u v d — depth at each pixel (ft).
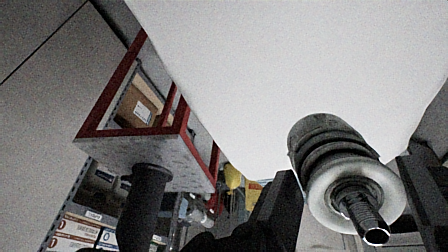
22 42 2.427
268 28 0.792
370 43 0.792
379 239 0.229
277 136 1.353
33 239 2.315
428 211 0.184
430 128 5.231
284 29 0.788
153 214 1.817
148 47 4.297
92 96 3.191
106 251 1.584
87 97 3.111
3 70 2.238
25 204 2.282
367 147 0.319
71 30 2.997
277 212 0.271
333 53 0.842
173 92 3.564
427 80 0.884
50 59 2.687
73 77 2.944
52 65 2.701
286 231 0.280
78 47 3.067
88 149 1.870
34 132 2.433
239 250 0.231
